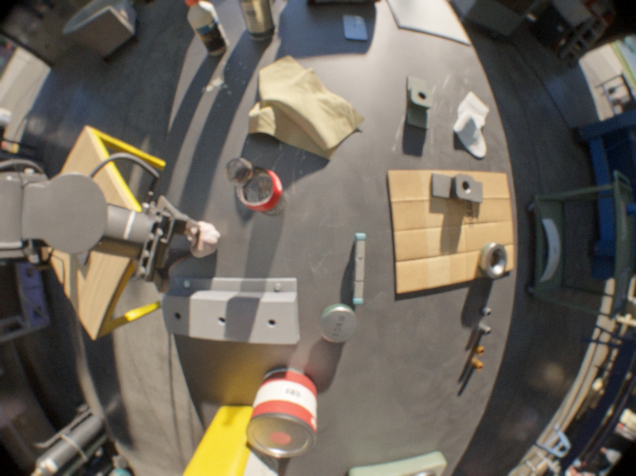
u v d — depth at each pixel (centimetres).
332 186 34.3
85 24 58.4
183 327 28.7
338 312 30.5
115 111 124.3
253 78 34.3
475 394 34.3
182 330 28.7
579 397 124.3
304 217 34.3
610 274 94.3
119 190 33.0
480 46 124.3
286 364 34.3
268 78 33.5
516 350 124.3
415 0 33.8
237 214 34.3
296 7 34.3
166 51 124.3
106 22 74.5
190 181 34.3
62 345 124.3
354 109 33.4
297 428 22.1
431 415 34.3
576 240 124.3
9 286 113.8
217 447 22.2
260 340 28.7
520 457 124.3
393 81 34.3
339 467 34.3
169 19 124.3
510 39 123.3
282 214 34.3
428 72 34.3
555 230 105.9
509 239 33.8
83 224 9.1
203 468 17.2
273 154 34.3
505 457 124.3
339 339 30.5
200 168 34.3
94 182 9.6
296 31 34.3
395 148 34.3
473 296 34.3
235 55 34.3
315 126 32.1
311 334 34.3
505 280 34.3
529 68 124.3
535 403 124.3
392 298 34.3
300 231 34.3
